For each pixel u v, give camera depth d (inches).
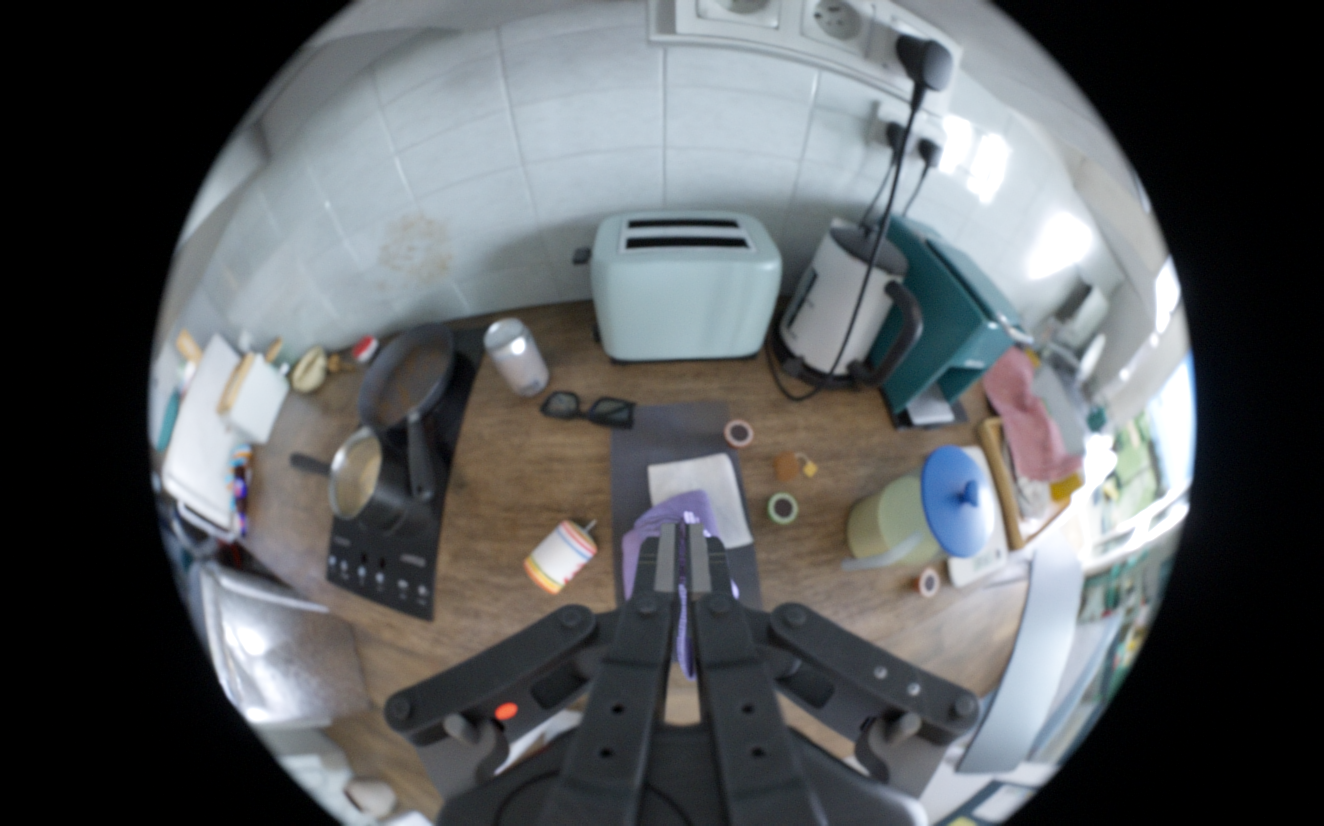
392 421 16.00
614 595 12.31
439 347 19.26
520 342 14.08
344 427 16.05
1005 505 13.11
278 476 13.04
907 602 11.46
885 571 12.46
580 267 19.16
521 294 20.42
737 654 2.09
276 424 15.77
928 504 8.07
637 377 18.23
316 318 16.15
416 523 13.05
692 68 8.62
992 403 17.54
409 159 9.52
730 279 13.17
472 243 15.92
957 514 7.77
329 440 15.39
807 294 15.19
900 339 11.89
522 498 14.42
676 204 15.81
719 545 3.93
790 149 12.42
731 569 12.82
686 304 14.31
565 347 19.45
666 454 15.64
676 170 13.84
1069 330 15.30
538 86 8.51
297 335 16.58
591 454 15.74
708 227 15.25
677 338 16.31
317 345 18.85
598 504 14.43
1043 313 19.83
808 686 2.19
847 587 12.24
